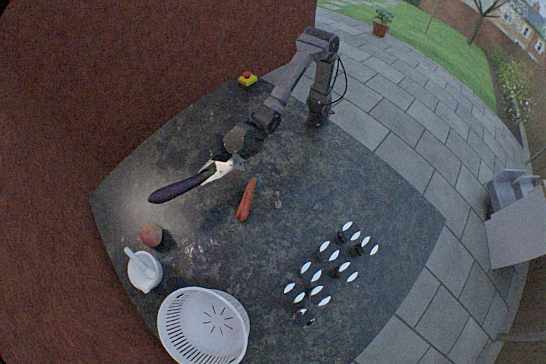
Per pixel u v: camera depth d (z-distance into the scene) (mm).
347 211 660
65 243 437
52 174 534
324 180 709
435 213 645
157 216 654
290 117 836
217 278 570
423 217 641
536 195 655
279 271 582
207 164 597
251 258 599
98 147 1175
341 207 666
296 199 680
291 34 1892
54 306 224
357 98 1964
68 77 644
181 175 724
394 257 586
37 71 401
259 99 889
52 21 282
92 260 547
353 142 781
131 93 1151
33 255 244
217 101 892
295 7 1592
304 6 1645
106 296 485
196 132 812
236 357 364
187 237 624
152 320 493
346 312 520
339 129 809
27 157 361
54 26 321
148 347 465
